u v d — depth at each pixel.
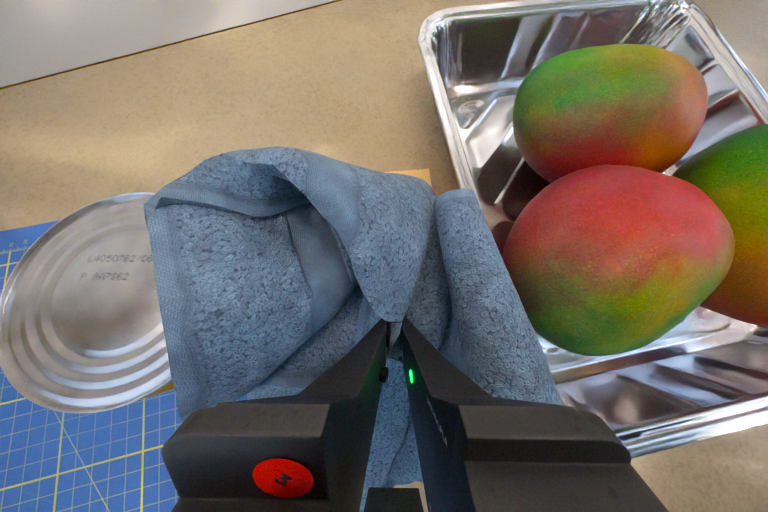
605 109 0.145
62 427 0.158
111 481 0.151
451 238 0.117
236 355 0.085
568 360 0.179
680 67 0.143
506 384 0.097
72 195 0.204
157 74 0.241
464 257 0.112
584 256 0.119
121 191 0.207
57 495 0.149
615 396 0.152
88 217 0.091
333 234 0.119
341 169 0.092
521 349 0.099
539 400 0.094
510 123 0.235
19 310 0.082
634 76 0.141
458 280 0.112
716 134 0.203
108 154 0.216
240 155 0.085
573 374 0.177
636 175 0.129
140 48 0.246
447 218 0.119
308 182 0.082
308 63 0.251
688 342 0.187
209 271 0.081
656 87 0.139
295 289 0.098
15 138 0.217
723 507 0.160
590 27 0.222
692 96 0.142
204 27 0.251
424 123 0.235
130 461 0.154
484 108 0.239
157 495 0.150
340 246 0.117
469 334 0.107
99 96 0.232
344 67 0.251
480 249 0.112
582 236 0.122
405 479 0.141
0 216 0.198
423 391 0.074
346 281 0.114
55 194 0.204
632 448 0.120
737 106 0.191
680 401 0.136
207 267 0.081
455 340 0.136
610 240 0.117
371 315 0.131
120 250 0.088
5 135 0.217
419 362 0.081
